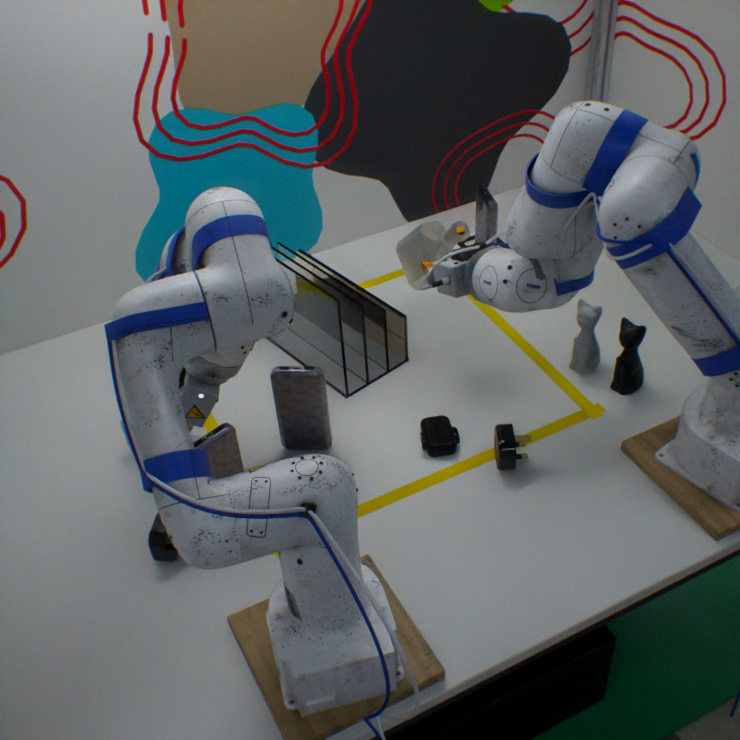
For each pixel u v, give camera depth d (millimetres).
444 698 1007
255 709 994
